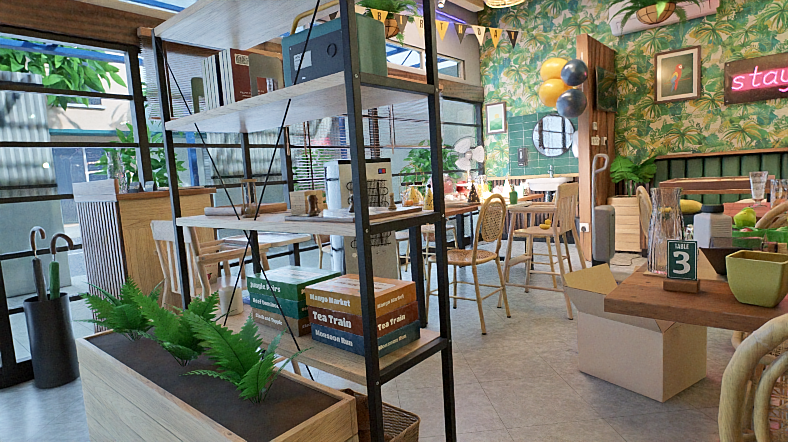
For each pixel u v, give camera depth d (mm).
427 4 1205
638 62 4999
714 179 4070
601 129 4835
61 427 1992
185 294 1692
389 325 1207
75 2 2611
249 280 1523
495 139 6238
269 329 1465
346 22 979
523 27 5793
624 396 1955
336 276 1496
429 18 1206
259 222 1297
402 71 4894
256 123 1593
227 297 1636
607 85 4762
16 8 2410
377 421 1075
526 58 5816
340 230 1075
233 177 6567
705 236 1276
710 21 4543
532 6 5685
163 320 1366
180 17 1453
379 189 2510
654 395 1913
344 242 2451
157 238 2025
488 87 6212
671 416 1782
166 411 1152
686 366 1974
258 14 1442
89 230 2352
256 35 1647
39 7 2485
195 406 1110
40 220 4836
